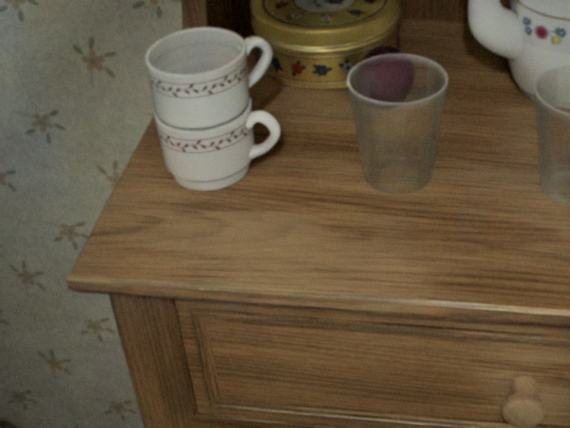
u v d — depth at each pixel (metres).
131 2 1.101
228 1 0.931
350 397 0.840
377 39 0.926
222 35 0.801
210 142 0.790
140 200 0.823
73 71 1.173
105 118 1.217
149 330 0.814
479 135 0.883
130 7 1.106
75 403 1.608
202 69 0.826
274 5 0.941
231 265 0.762
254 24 0.936
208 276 0.754
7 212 1.341
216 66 0.823
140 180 0.843
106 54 1.153
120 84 1.181
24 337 1.514
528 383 0.796
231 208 0.812
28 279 1.426
